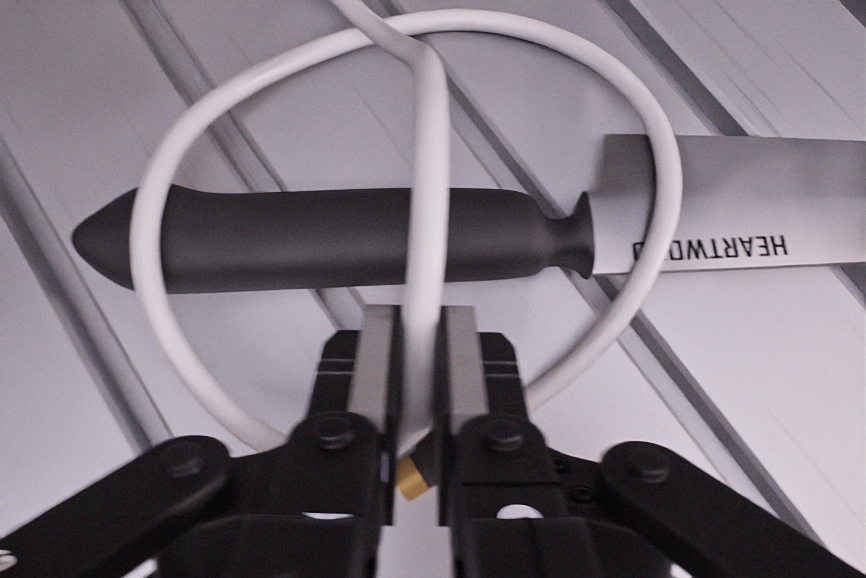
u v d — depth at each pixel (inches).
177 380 7.88
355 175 8.49
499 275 7.69
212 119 7.87
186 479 3.66
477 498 3.59
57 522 3.38
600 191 7.98
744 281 8.09
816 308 8.00
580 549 3.05
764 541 3.39
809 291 8.05
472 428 4.08
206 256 7.26
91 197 8.47
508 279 8.13
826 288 8.05
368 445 3.93
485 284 8.12
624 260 7.72
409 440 5.73
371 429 4.05
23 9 9.16
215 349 7.97
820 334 7.92
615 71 8.38
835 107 8.64
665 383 8.27
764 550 3.34
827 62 8.80
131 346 7.99
